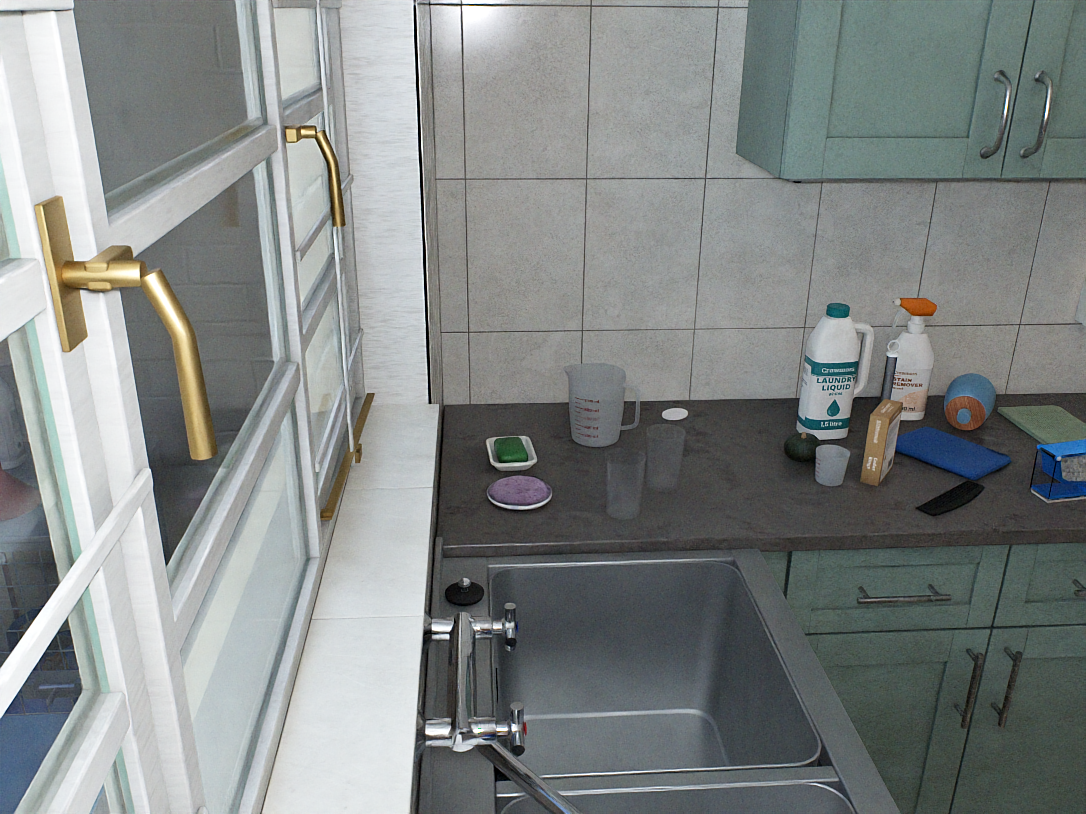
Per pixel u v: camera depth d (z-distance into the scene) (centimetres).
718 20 187.9
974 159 169.5
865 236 206.9
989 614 175.5
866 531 164.0
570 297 207.5
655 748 159.6
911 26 160.8
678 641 163.4
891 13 159.7
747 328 213.4
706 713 167.0
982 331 217.5
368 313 153.1
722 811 113.9
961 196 205.0
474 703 100.7
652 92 192.2
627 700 166.6
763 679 141.4
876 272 210.3
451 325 208.1
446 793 111.2
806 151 166.8
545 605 159.2
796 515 168.9
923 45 162.1
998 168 170.4
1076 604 176.0
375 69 139.1
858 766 115.7
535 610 159.4
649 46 188.8
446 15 184.0
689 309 210.5
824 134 165.9
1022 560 171.3
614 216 201.4
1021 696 184.6
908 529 164.7
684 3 186.2
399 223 147.9
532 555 159.6
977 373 221.5
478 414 209.5
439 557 151.2
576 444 195.6
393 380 157.8
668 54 189.6
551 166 196.4
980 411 199.4
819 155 167.2
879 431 175.6
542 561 157.9
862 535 163.4
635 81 191.1
